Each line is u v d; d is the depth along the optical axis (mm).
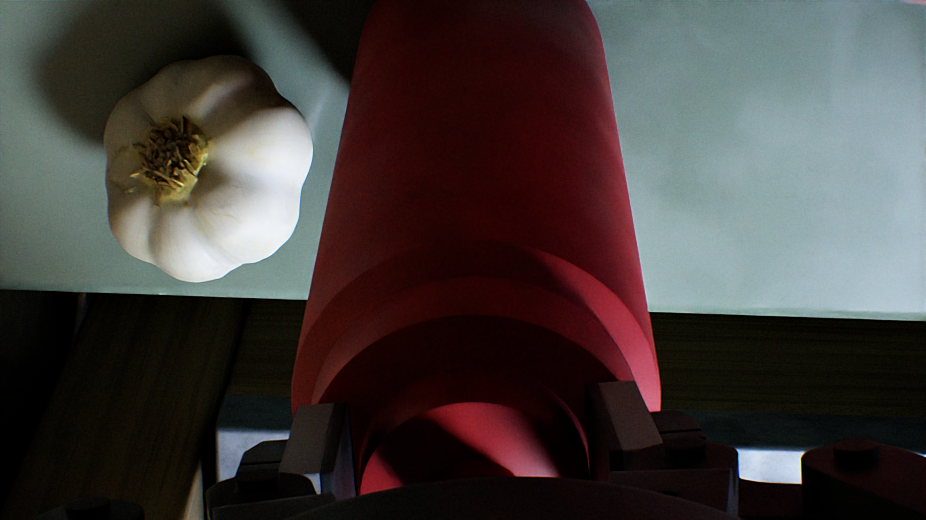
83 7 396
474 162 277
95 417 561
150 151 381
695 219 418
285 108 379
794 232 420
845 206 416
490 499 105
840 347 631
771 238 420
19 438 611
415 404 238
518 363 243
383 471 240
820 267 424
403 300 248
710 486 171
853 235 420
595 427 227
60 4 395
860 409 553
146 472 534
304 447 218
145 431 555
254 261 386
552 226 262
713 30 397
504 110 298
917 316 430
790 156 411
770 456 531
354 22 397
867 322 648
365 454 243
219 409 541
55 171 414
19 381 600
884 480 185
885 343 634
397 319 243
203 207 376
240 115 376
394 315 245
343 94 405
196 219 377
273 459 229
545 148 288
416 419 236
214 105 378
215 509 176
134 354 598
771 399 596
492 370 243
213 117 377
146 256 387
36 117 408
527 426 237
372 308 251
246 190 375
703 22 396
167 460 541
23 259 425
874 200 416
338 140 410
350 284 256
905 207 416
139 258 390
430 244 253
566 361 243
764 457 531
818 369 616
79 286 429
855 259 423
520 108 301
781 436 535
